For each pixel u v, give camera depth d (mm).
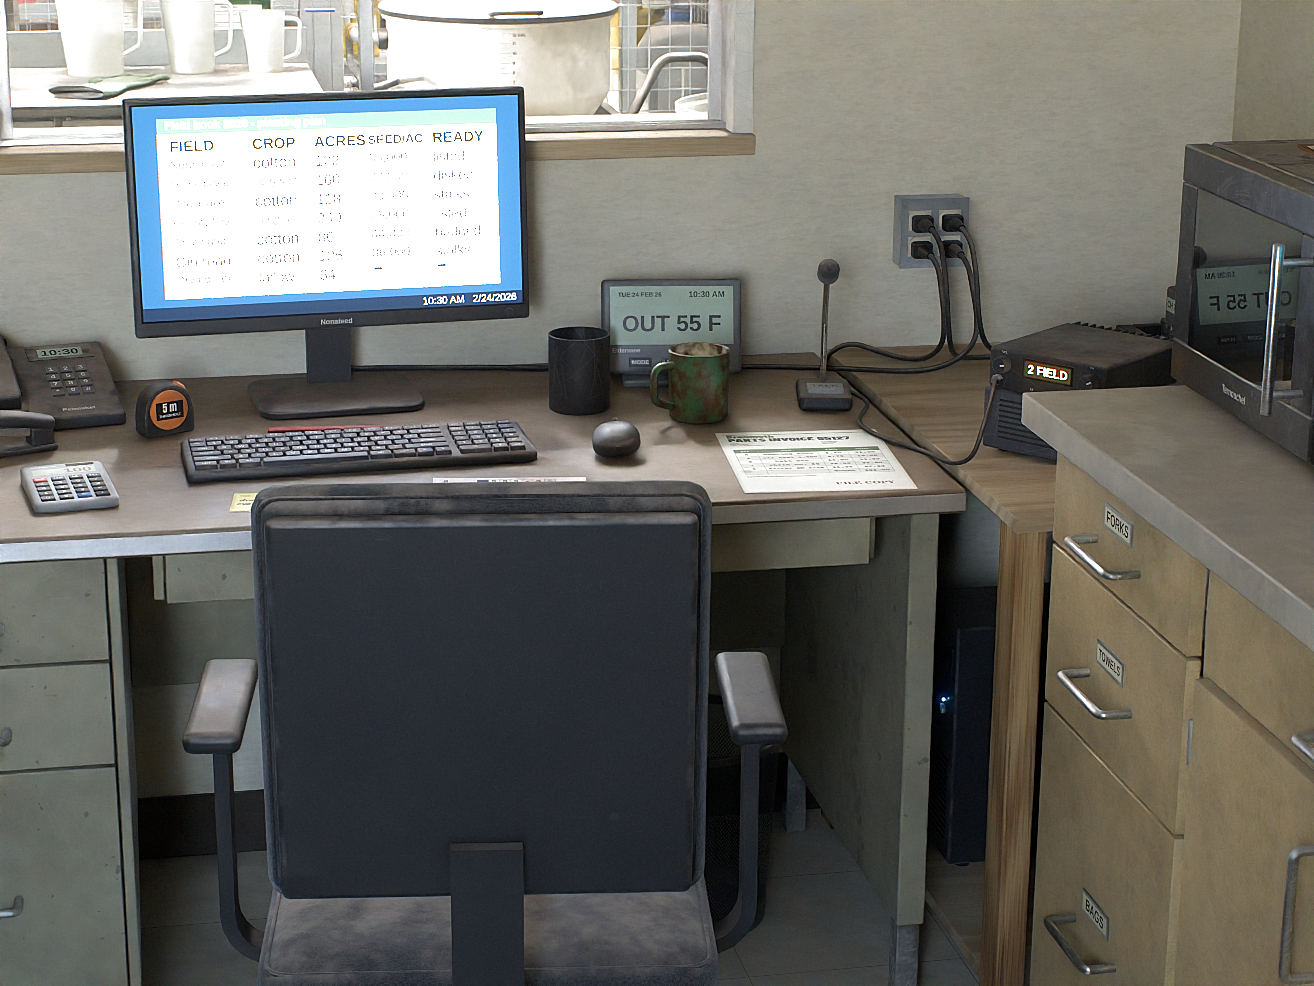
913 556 3299
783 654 3994
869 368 3781
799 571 3869
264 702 2480
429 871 2524
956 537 4059
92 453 3347
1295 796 2448
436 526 2392
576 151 3740
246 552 3089
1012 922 3262
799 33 3784
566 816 2510
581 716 2471
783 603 3963
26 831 3133
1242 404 2854
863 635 3535
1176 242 3992
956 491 3216
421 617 2424
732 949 3666
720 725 4070
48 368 3543
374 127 3511
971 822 3621
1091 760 2982
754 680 2800
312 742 2465
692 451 3374
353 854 2512
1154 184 3958
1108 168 3936
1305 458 2705
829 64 3806
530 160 3732
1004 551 3162
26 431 3343
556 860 2527
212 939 3686
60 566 3049
